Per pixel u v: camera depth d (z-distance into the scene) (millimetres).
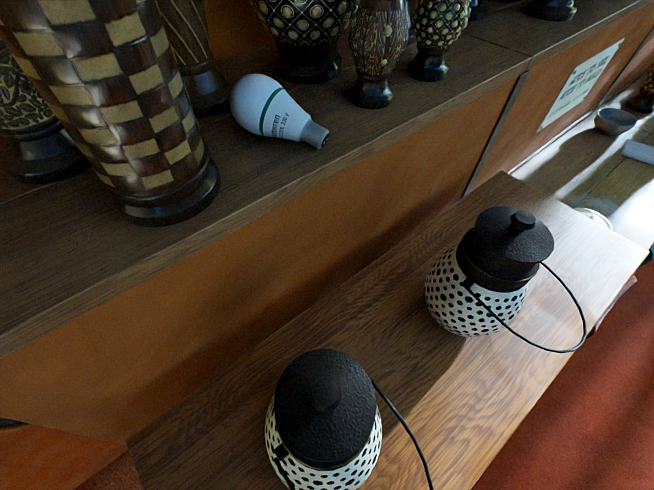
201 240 281
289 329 391
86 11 162
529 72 501
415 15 390
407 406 337
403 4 320
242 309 404
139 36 186
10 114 277
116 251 261
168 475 301
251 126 330
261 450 313
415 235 484
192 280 310
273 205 313
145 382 368
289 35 382
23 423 623
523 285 298
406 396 343
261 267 372
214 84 380
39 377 264
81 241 268
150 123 216
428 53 412
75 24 163
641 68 1094
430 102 400
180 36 331
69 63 175
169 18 316
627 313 1440
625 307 1459
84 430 351
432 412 334
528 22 564
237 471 303
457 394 344
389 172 424
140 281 266
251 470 303
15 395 260
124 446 1095
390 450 313
